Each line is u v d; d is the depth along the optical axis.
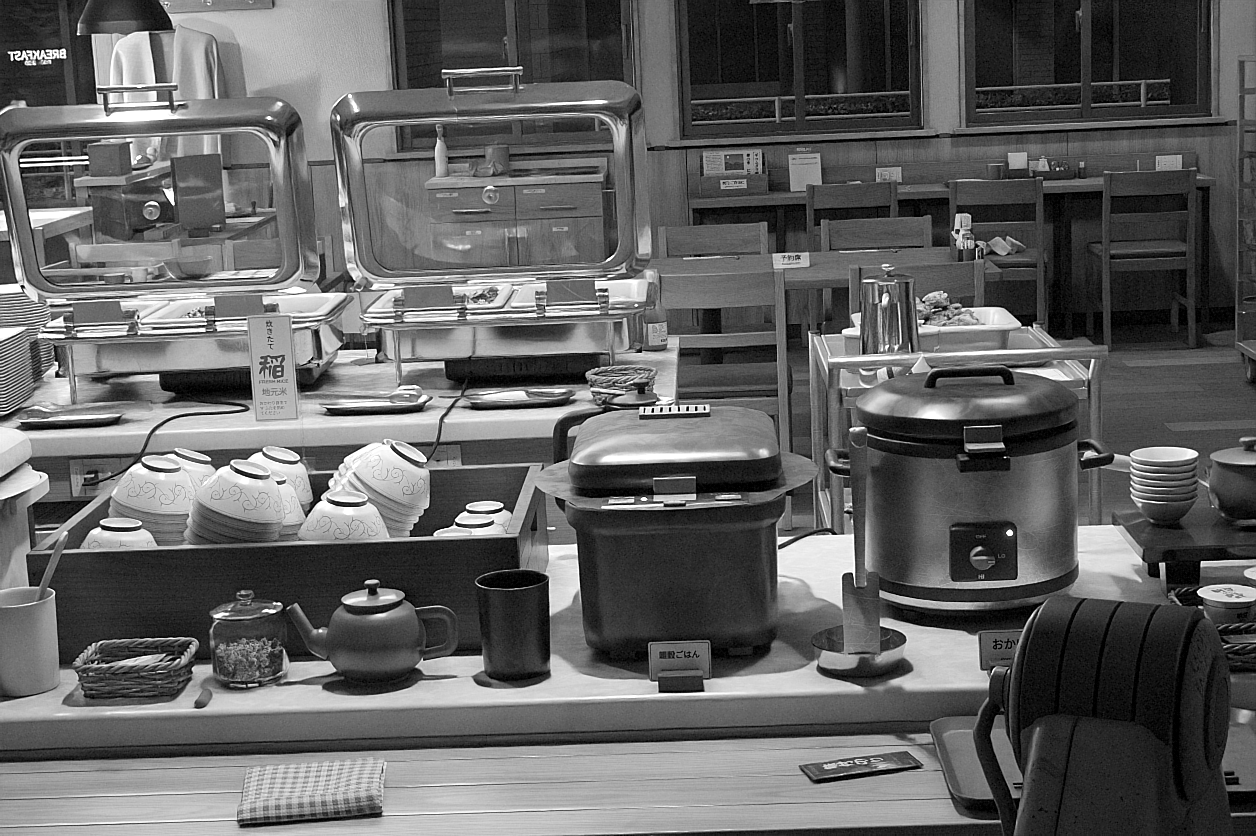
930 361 3.691
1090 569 2.726
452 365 4.048
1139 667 0.673
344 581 2.486
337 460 3.761
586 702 2.302
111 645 2.451
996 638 2.306
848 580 2.298
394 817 2.111
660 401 2.867
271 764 2.279
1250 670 2.290
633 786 2.166
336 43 9.762
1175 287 9.536
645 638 2.408
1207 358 8.877
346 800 2.115
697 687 2.307
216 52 9.651
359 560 2.481
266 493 2.526
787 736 2.294
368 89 9.796
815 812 2.072
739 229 7.525
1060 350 3.681
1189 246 9.084
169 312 4.139
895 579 2.527
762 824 2.048
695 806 2.102
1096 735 0.668
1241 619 2.379
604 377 3.732
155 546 2.503
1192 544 2.540
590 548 2.399
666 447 2.445
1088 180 9.539
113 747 2.331
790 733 2.299
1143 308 9.862
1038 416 2.454
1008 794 0.696
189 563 2.489
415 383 4.112
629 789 2.158
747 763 2.217
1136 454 2.666
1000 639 2.306
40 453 3.746
